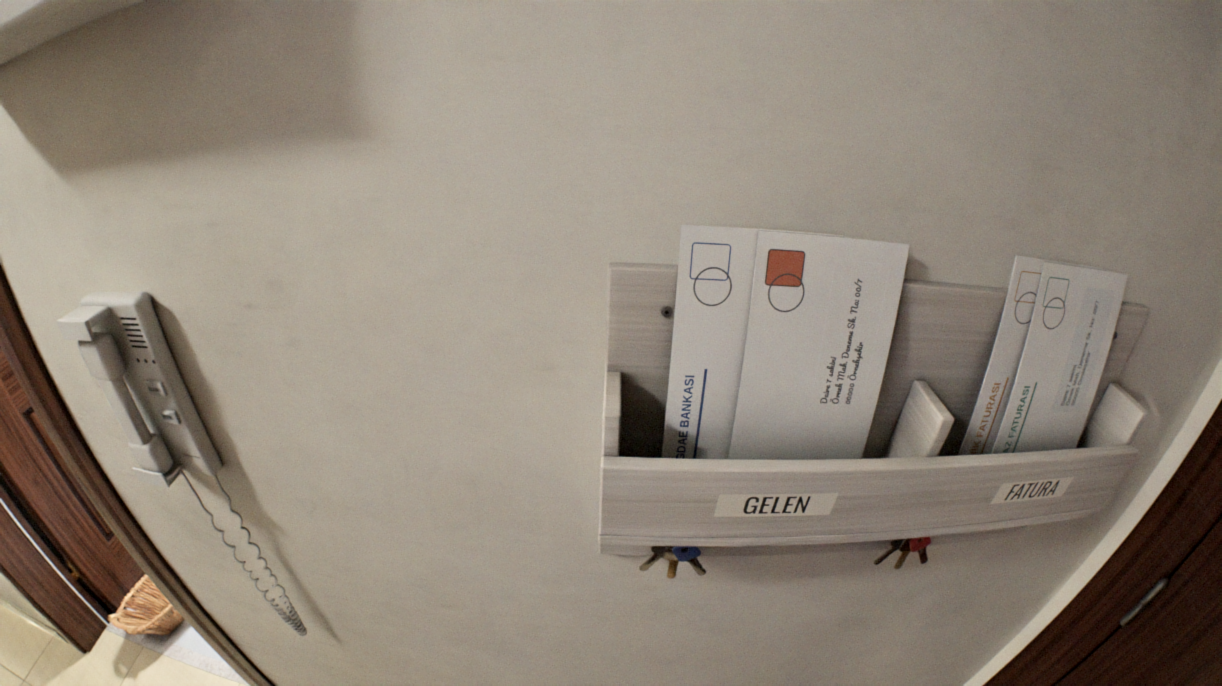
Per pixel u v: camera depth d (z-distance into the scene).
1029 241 0.307
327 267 0.353
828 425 0.359
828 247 0.314
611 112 0.291
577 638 0.600
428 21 0.266
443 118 0.297
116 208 0.331
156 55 0.269
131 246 0.349
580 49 0.273
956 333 0.338
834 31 0.255
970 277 0.326
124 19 0.253
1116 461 0.320
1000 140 0.274
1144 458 0.415
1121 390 0.338
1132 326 0.320
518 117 0.295
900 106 0.273
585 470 0.440
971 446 0.365
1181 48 0.210
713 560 0.499
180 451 0.445
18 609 1.121
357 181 0.319
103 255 0.355
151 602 1.334
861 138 0.286
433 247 0.342
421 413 0.418
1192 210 0.270
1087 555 0.510
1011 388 0.344
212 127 0.299
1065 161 0.273
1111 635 0.435
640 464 0.337
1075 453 0.322
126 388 0.386
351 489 0.477
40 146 0.299
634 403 0.384
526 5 0.261
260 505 0.509
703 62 0.272
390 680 0.740
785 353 0.341
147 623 1.187
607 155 0.305
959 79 0.259
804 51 0.263
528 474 0.446
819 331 0.334
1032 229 0.302
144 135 0.300
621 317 0.348
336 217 0.333
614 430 0.333
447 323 0.372
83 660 1.116
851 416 0.356
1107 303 0.309
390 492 0.473
